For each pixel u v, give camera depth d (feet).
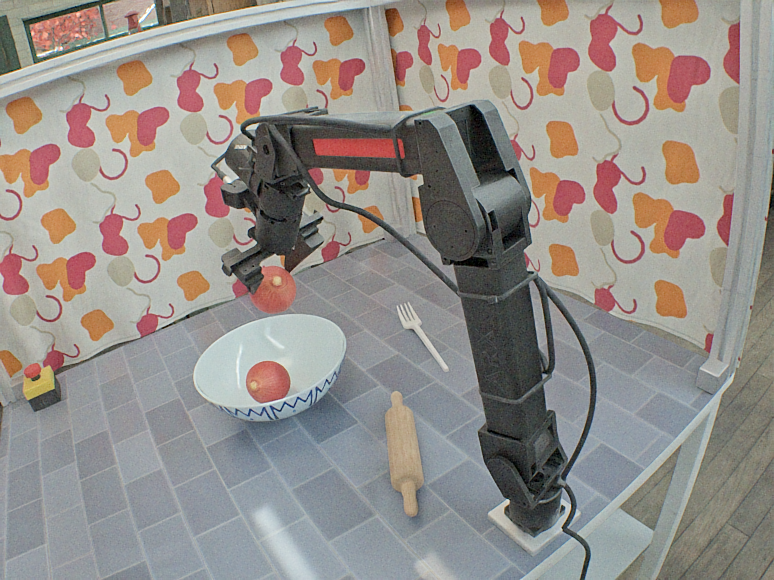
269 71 3.662
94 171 3.183
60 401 3.095
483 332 1.558
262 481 2.333
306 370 2.957
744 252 2.055
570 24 2.579
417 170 1.455
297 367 2.991
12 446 2.698
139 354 3.512
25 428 2.856
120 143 3.247
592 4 2.375
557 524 1.845
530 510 1.771
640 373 2.582
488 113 1.412
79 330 3.470
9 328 3.144
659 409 2.323
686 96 2.184
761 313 6.515
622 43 2.341
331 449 2.473
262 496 2.249
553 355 1.619
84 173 3.144
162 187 3.534
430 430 2.495
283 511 2.158
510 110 3.253
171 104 3.335
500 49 3.090
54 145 2.986
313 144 1.715
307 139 1.720
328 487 2.257
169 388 3.097
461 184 1.306
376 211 4.575
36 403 2.998
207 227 3.775
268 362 2.686
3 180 2.848
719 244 2.325
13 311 3.128
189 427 2.742
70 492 2.334
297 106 3.852
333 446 2.490
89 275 3.424
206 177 3.645
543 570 1.874
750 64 1.699
